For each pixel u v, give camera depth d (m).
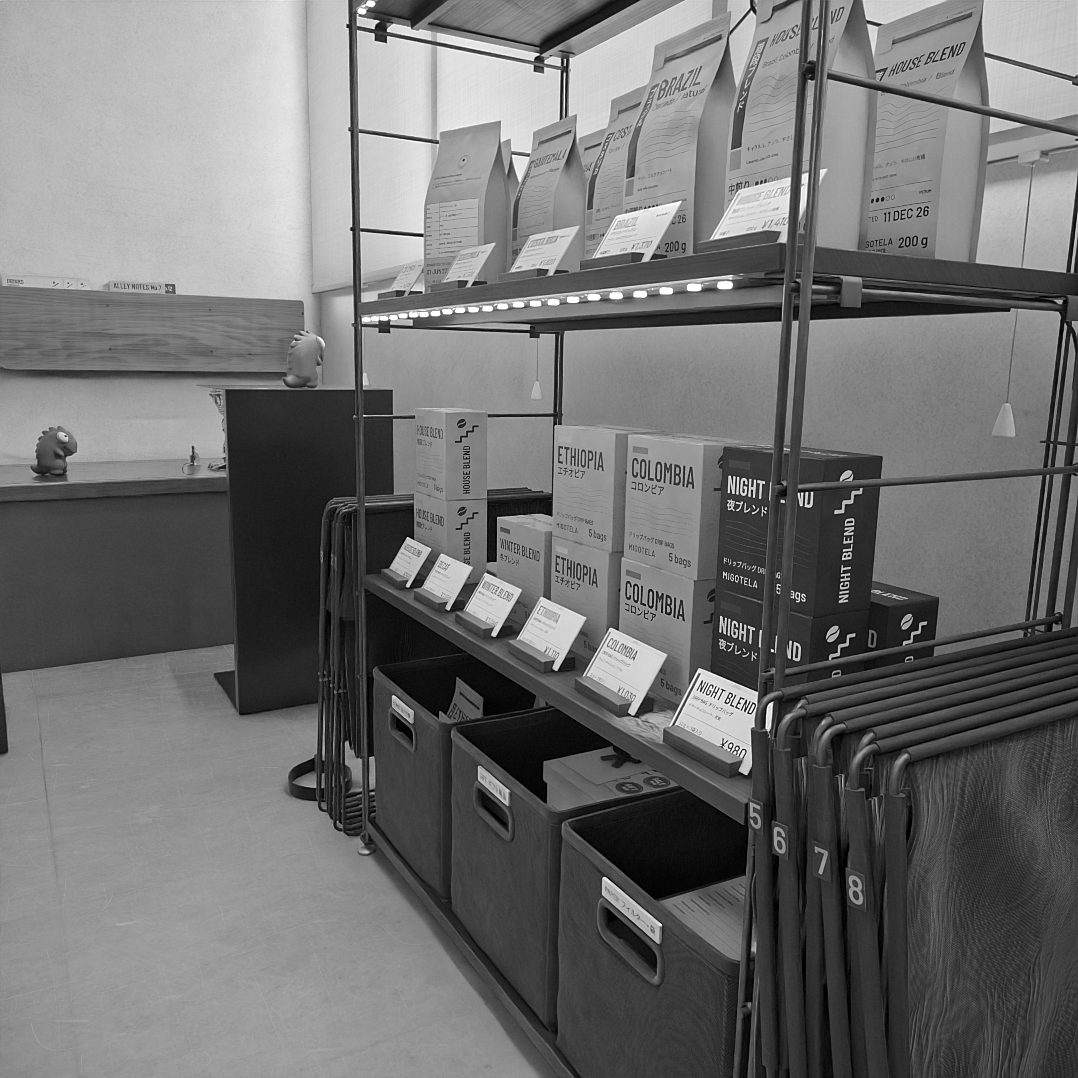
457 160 1.186
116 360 2.635
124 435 2.738
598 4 1.186
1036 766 0.608
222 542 2.466
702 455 0.809
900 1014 0.538
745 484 0.765
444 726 1.176
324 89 2.553
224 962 1.191
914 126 0.751
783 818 0.594
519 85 1.644
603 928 0.861
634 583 0.910
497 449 1.974
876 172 0.785
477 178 1.152
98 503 2.301
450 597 1.180
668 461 0.851
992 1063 0.635
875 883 0.553
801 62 0.576
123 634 2.382
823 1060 0.645
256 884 1.369
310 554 2.029
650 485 0.877
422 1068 1.018
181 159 2.690
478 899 1.114
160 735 1.905
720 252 0.651
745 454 0.762
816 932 0.589
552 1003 0.986
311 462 1.996
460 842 1.154
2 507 2.200
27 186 2.516
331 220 2.585
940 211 0.747
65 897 1.328
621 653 0.883
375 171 2.271
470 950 1.129
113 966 1.180
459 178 1.170
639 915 0.806
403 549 1.360
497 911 1.068
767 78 0.714
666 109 0.826
